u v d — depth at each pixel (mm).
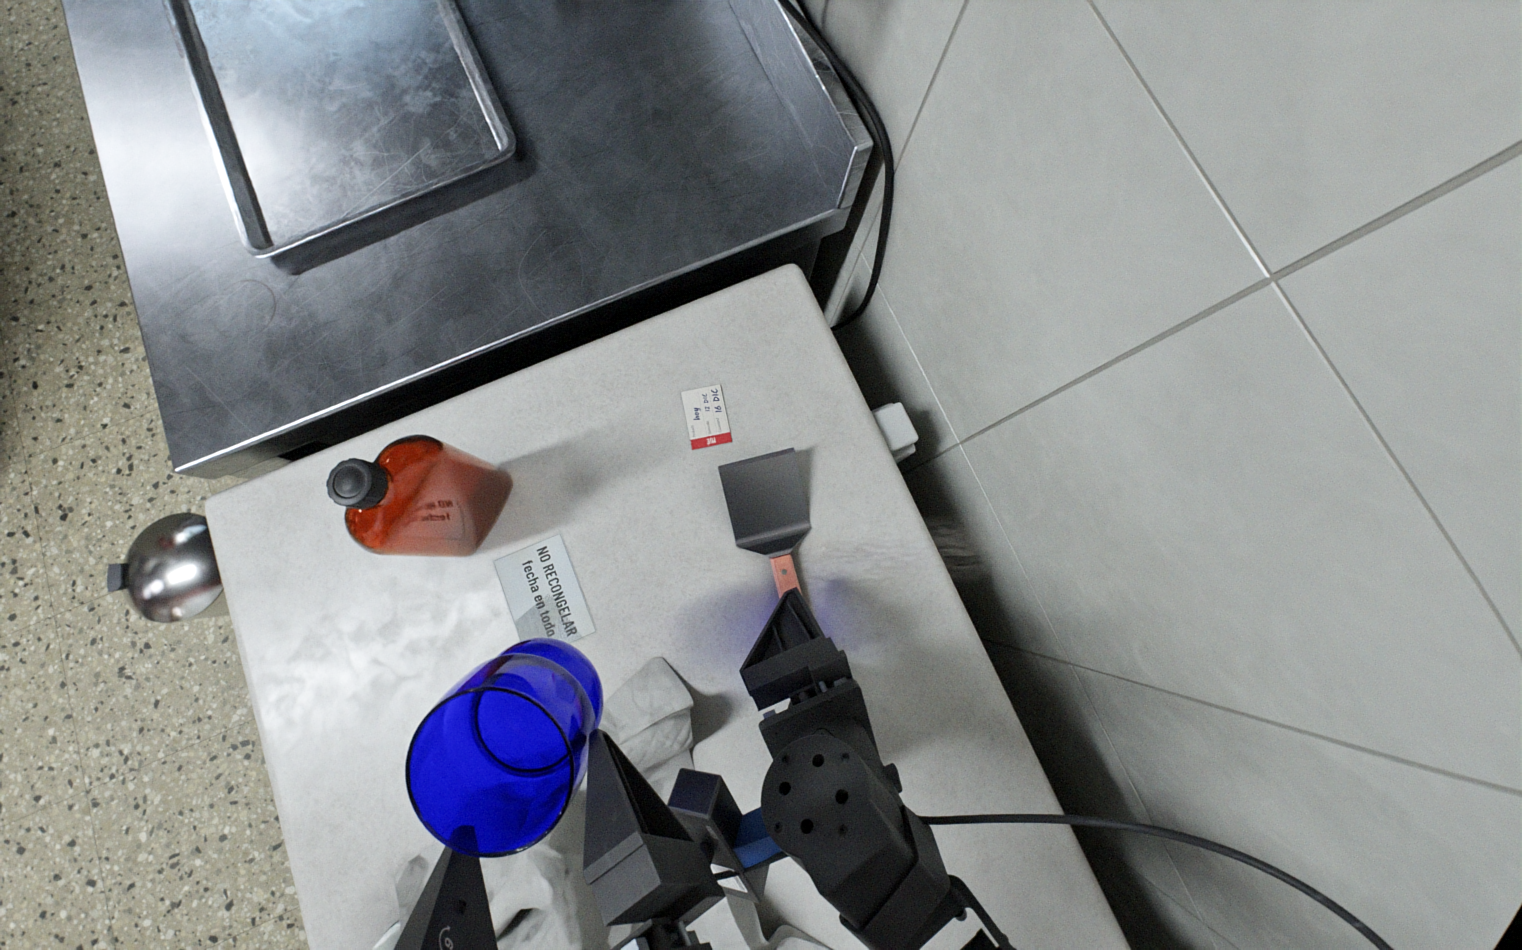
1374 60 223
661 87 684
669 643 575
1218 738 455
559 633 577
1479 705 275
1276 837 438
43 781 1362
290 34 704
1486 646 263
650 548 593
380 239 651
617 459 611
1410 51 213
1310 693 360
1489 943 304
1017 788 545
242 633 581
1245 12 255
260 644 579
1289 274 279
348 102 685
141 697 1395
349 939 528
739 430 615
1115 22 311
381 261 645
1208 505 376
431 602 585
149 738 1377
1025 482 575
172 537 1177
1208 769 481
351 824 546
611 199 656
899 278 659
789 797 321
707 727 559
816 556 589
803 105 622
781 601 495
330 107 684
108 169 672
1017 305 480
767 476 579
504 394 626
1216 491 366
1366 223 244
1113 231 363
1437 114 213
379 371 620
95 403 1539
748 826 394
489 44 699
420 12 708
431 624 581
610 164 665
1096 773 673
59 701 1396
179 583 1157
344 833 545
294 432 620
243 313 635
